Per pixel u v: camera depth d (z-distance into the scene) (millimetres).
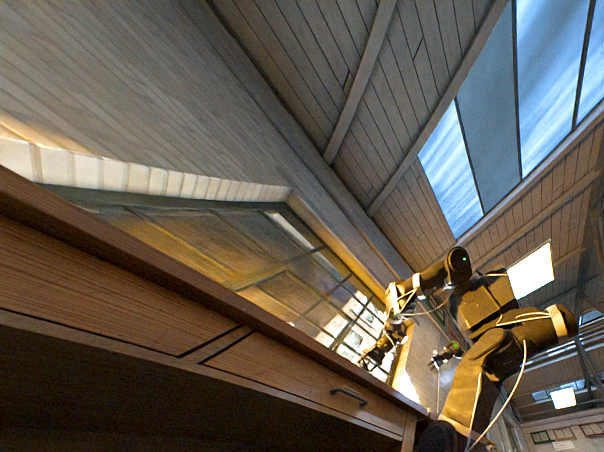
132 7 1277
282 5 1820
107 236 352
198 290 396
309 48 1915
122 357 339
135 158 935
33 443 556
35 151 790
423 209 2763
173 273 379
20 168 801
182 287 393
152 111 1078
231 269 1109
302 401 479
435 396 2206
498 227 3100
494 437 3631
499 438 3925
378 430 640
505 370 536
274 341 484
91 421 495
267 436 633
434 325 3251
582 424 6074
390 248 2916
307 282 1476
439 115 2105
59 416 471
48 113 836
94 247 355
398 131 2221
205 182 1120
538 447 6484
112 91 1004
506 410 5975
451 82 2008
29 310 309
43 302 316
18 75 842
